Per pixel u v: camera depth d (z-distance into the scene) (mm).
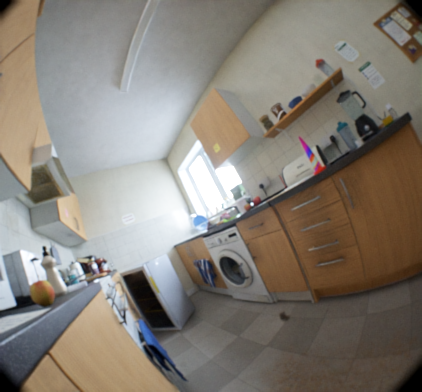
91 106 1240
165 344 1023
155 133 2304
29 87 327
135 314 1201
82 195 2015
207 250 1726
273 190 1548
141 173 2758
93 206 2061
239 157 1649
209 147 1664
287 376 337
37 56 364
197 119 1696
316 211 757
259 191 1689
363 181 516
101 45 716
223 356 699
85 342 131
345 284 626
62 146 1399
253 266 1210
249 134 1259
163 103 1808
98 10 394
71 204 1421
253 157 1639
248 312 1170
